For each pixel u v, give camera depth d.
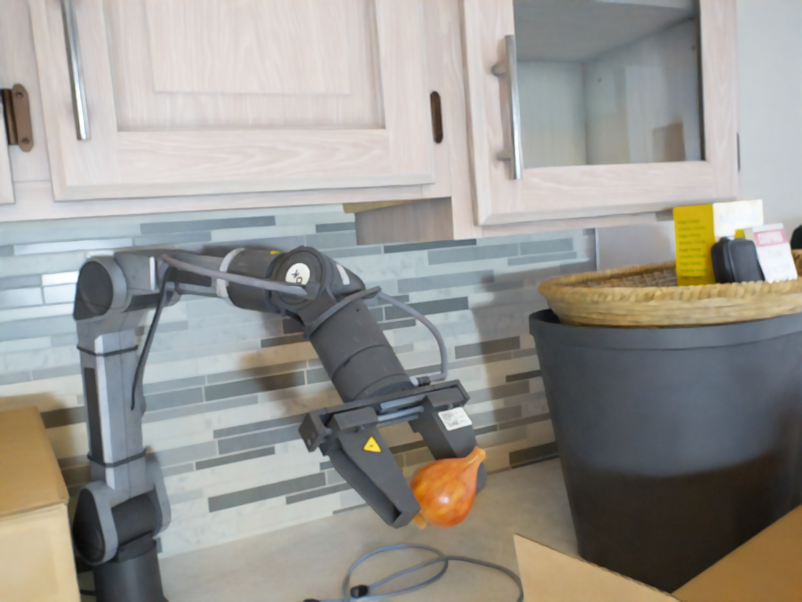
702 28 0.920
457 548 0.939
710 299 0.694
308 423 0.501
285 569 0.919
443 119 0.783
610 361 0.733
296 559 0.945
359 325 0.562
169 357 0.971
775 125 1.479
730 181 0.952
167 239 0.961
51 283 0.903
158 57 0.634
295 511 1.062
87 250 0.919
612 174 0.864
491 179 0.790
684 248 0.860
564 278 0.964
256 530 1.038
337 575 0.891
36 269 0.895
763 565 0.594
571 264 1.259
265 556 0.962
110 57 0.622
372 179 0.733
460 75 0.789
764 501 0.753
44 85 0.600
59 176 0.608
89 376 0.759
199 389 0.991
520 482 1.163
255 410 1.027
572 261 1.260
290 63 0.686
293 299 0.584
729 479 0.726
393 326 1.115
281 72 0.682
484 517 1.033
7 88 0.594
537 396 1.244
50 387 0.910
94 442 0.770
